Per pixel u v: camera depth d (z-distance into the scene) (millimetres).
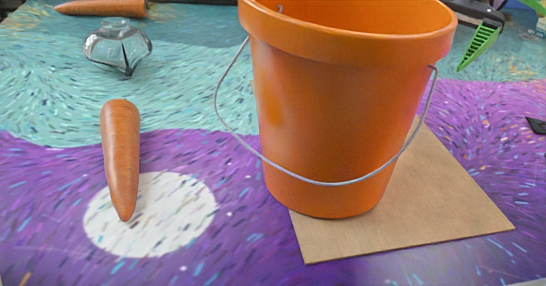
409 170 716
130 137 608
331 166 524
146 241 515
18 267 452
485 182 726
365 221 597
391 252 561
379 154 535
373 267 535
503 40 1434
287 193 573
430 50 454
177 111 770
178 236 530
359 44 415
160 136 699
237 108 809
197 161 659
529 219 660
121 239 511
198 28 1120
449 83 1060
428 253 569
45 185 563
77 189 568
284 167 548
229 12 1262
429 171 722
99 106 745
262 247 536
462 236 601
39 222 508
